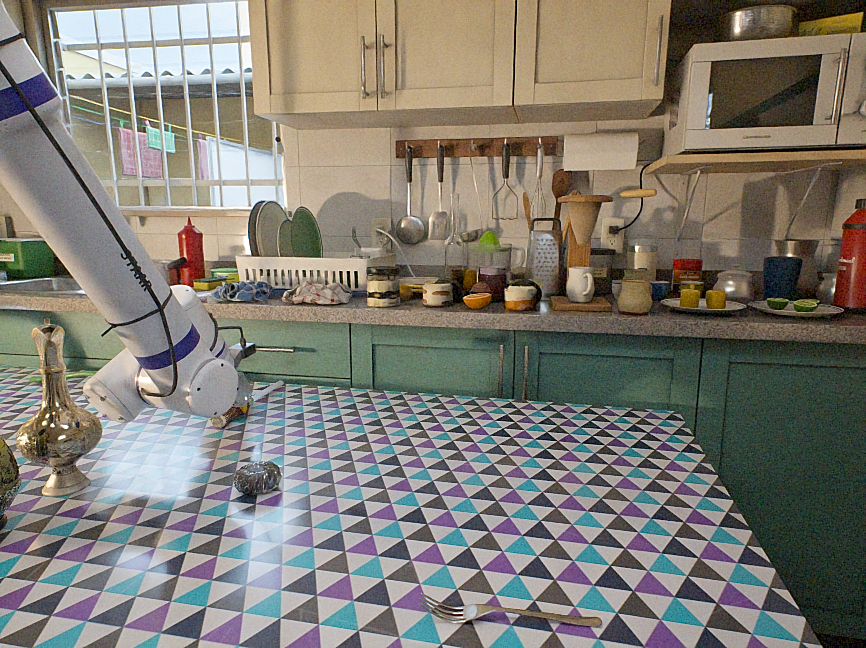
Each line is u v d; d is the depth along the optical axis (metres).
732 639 0.597
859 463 1.379
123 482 0.941
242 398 1.202
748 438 1.419
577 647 0.582
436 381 1.556
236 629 0.607
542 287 1.695
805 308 1.375
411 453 1.055
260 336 1.630
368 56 1.685
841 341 1.295
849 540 1.415
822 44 1.410
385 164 2.054
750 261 1.872
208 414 0.934
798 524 1.432
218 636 0.597
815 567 1.443
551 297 1.625
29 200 0.715
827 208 1.802
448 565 0.716
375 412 1.277
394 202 2.073
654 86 1.517
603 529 0.801
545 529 0.800
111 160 2.461
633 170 1.893
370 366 1.579
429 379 1.559
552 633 0.601
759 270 1.871
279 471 0.922
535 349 1.477
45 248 2.278
